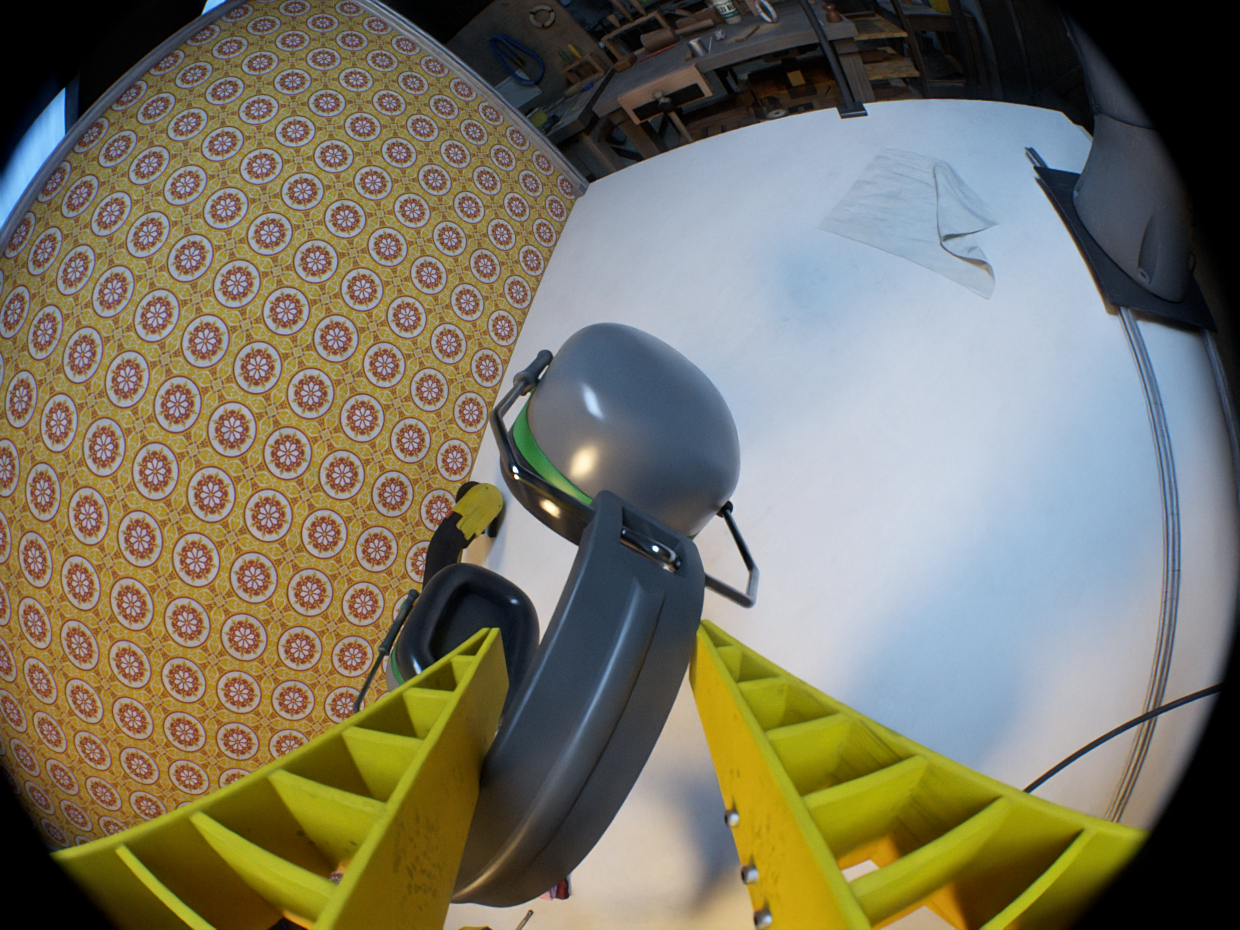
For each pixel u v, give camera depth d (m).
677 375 0.138
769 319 0.487
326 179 0.477
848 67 0.520
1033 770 0.140
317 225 0.487
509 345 0.826
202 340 0.379
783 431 0.432
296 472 0.516
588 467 0.121
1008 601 0.228
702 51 0.631
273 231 0.432
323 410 0.545
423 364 0.678
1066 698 0.147
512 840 0.058
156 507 0.339
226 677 0.401
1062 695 0.152
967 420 0.300
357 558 0.597
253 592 0.456
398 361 0.640
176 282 0.326
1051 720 0.150
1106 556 0.158
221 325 0.399
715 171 0.659
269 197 0.409
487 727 0.069
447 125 0.631
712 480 0.126
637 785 0.382
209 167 0.307
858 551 0.342
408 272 0.633
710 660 0.070
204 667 0.375
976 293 0.310
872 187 0.432
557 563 0.567
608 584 0.078
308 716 0.501
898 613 0.298
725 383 0.499
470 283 0.738
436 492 0.714
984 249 0.306
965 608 0.256
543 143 0.808
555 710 0.066
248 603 0.448
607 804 0.065
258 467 0.468
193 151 0.270
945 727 0.226
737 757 0.050
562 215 0.918
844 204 0.458
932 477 0.313
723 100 1.031
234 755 0.379
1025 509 0.238
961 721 0.218
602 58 0.997
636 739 0.070
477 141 0.696
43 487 0.173
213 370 0.400
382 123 0.523
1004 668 0.209
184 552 0.372
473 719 0.063
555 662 0.068
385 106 0.515
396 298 0.623
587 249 0.812
